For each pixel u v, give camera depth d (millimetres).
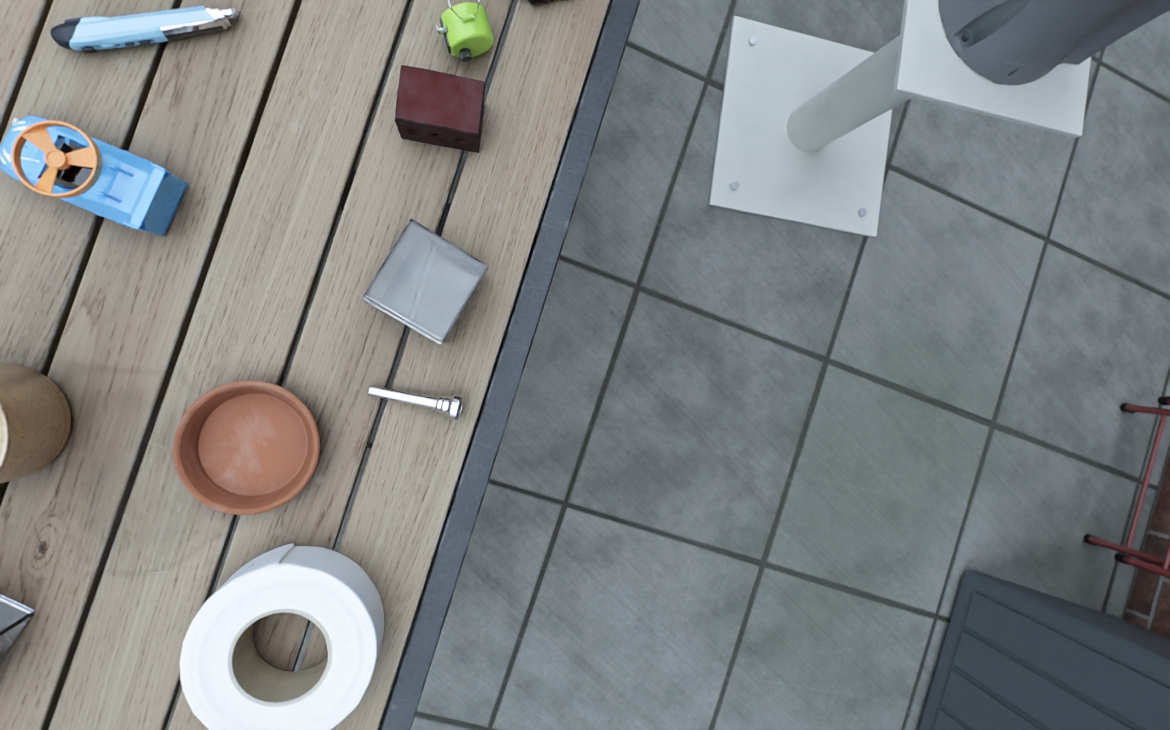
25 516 533
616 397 1390
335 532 585
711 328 1436
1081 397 1651
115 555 548
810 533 1491
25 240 532
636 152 1396
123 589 550
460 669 1324
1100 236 1661
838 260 1502
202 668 514
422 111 549
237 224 566
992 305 1592
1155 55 1695
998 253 1595
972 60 898
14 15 530
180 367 558
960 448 1575
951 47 905
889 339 1532
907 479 1544
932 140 1552
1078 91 951
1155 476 1703
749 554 1458
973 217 1580
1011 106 927
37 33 538
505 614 1343
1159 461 1706
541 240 623
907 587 1545
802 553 1487
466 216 607
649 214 1403
